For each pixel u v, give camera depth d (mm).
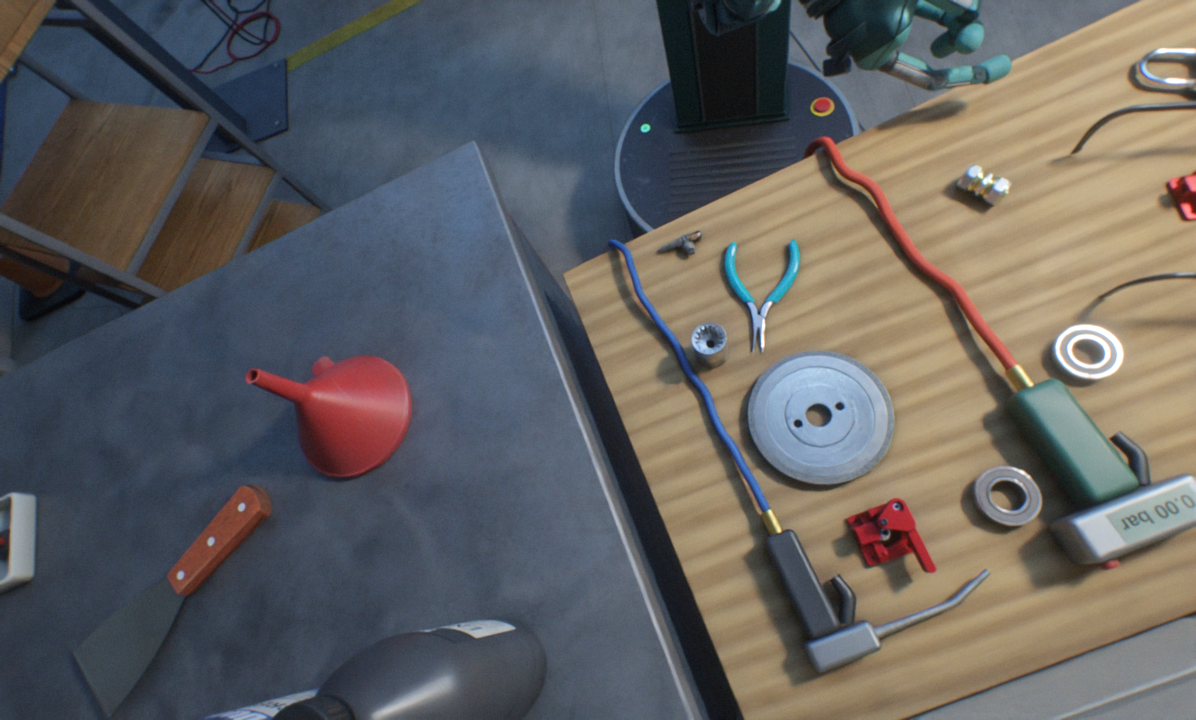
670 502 559
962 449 514
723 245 632
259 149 1606
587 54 1842
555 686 438
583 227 1640
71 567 579
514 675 381
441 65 1984
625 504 591
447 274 583
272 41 2230
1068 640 454
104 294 1761
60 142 1550
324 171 1956
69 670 542
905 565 496
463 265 582
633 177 1353
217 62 2291
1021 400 488
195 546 533
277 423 575
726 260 616
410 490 518
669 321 619
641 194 1333
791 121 1300
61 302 2038
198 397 609
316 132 2027
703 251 635
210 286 656
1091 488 453
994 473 492
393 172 1880
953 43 577
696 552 539
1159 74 578
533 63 1886
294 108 2095
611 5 1885
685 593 727
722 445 565
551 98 1820
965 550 489
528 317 545
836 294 585
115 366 652
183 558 532
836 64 645
